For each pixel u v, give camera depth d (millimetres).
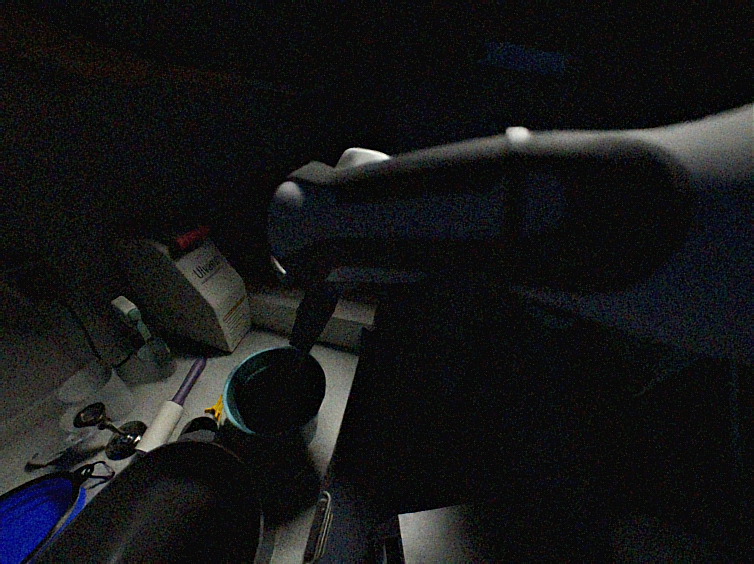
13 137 311
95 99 381
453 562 389
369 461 1072
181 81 367
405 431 1207
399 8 1539
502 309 2114
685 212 58
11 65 306
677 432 881
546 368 1602
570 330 1807
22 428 358
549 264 77
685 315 69
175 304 508
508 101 3978
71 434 355
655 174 58
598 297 78
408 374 1395
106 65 257
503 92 3913
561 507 466
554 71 3151
